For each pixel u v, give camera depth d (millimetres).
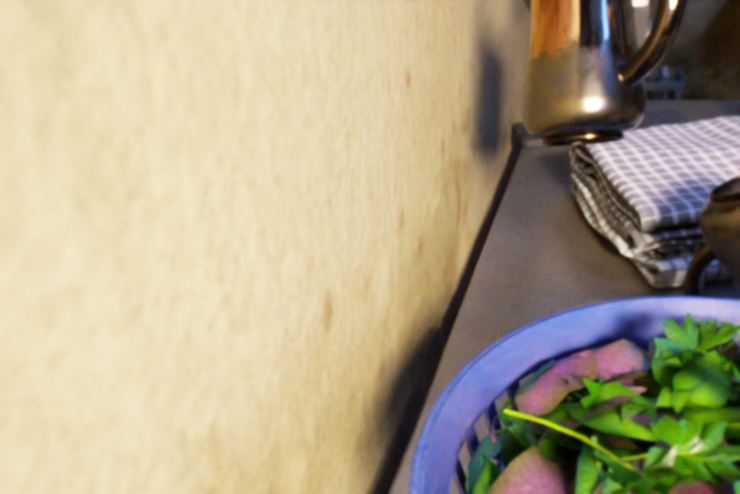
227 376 199
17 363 125
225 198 190
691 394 234
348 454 311
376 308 335
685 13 3113
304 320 251
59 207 132
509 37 713
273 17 209
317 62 244
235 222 197
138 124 152
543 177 647
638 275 465
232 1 186
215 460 196
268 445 229
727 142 499
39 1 123
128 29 147
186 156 171
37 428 131
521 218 567
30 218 125
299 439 255
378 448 358
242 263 203
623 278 463
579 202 561
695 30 3134
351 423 312
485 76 589
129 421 157
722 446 200
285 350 237
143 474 164
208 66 177
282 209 226
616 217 474
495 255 511
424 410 359
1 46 116
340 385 294
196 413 185
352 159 286
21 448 127
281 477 242
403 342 390
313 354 261
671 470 183
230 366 200
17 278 123
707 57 3173
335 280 278
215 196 185
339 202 276
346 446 307
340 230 279
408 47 354
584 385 250
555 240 525
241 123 196
